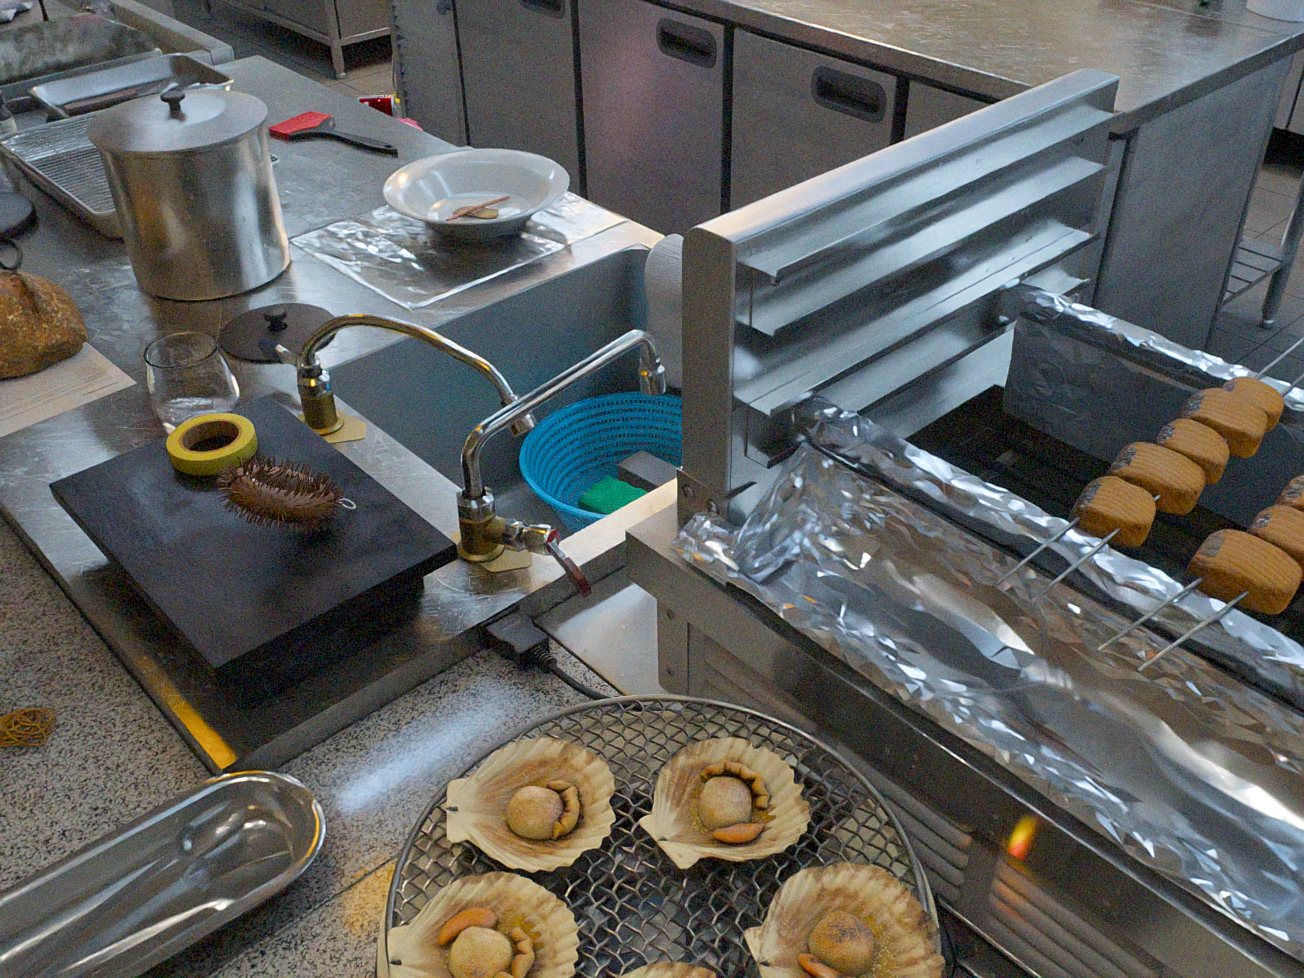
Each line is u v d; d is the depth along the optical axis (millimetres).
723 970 703
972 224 997
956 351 1053
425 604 1131
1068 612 802
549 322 1676
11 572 1223
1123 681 781
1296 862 699
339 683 1053
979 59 2360
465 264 1678
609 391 1816
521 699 1076
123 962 878
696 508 975
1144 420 1017
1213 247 2637
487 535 1160
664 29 2895
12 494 1276
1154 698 768
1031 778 749
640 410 1867
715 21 2776
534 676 1098
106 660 1123
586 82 3188
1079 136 1018
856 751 874
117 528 1130
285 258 1667
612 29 3031
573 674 1100
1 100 2034
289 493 1070
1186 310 2687
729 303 848
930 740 789
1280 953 664
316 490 1107
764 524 916
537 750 793
